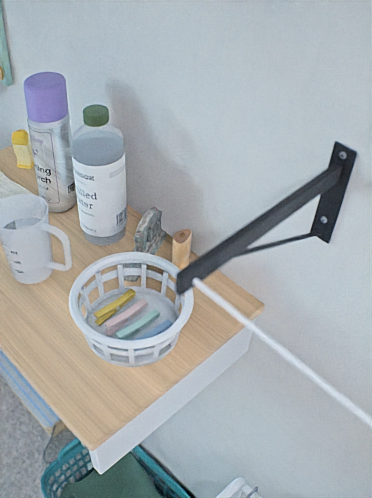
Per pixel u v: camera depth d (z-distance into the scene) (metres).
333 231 0.586
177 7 0.583
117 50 0.707
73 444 1.502
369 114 0.475
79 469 1.638
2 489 1.663
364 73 0.456
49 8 0.775
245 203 0.675
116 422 0.610
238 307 0.745
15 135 0.911
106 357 0.654
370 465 0.753
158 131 0.733
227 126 0.628
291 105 0.540
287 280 0.690
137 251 0.785
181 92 0.656
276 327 0.760
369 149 0.496
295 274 0.672
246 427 0.995
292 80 0.522
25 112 1.021
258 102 0.572
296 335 0.734
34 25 0.832
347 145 0.513
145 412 0.674
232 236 0.435
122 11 0.656
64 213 0.875
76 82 0.826
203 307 0.743
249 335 0.810
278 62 0.523
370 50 0.439
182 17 0.586
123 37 0.683
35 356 0.670
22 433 1.821
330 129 0.519
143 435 0.718
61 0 0.741
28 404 1.802
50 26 0.798
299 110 0.536
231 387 0.957
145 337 0.674
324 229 0.590
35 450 1.777
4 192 0.902
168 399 0.708
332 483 0.863
